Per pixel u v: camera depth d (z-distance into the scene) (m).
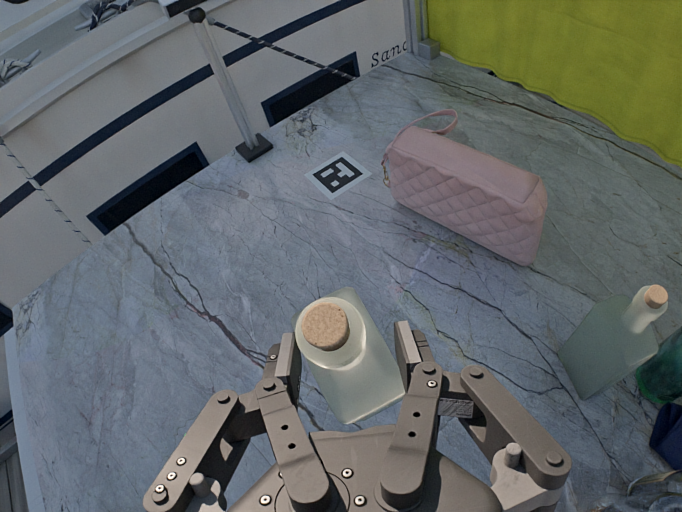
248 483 0.402
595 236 0.508
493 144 0.653
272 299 0.545
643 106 0.543
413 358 0.162
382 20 1.584
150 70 1.133
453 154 0.452
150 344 0.535
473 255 0.529
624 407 0.372
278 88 1.486
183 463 0.116
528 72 0.707
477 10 0.707
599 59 0.571
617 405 0.375
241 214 0.658
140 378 0.504
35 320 0.605
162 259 0.631
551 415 0.387
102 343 0.550
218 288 0.573
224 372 0.490
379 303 0.512
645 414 0.361
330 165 0.691
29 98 0.927
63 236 1.251
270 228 0.626
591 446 0.357
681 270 0.448
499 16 0.681
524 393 0.408
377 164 0.672
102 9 0.993
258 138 0.764
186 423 0.456
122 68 1.071
